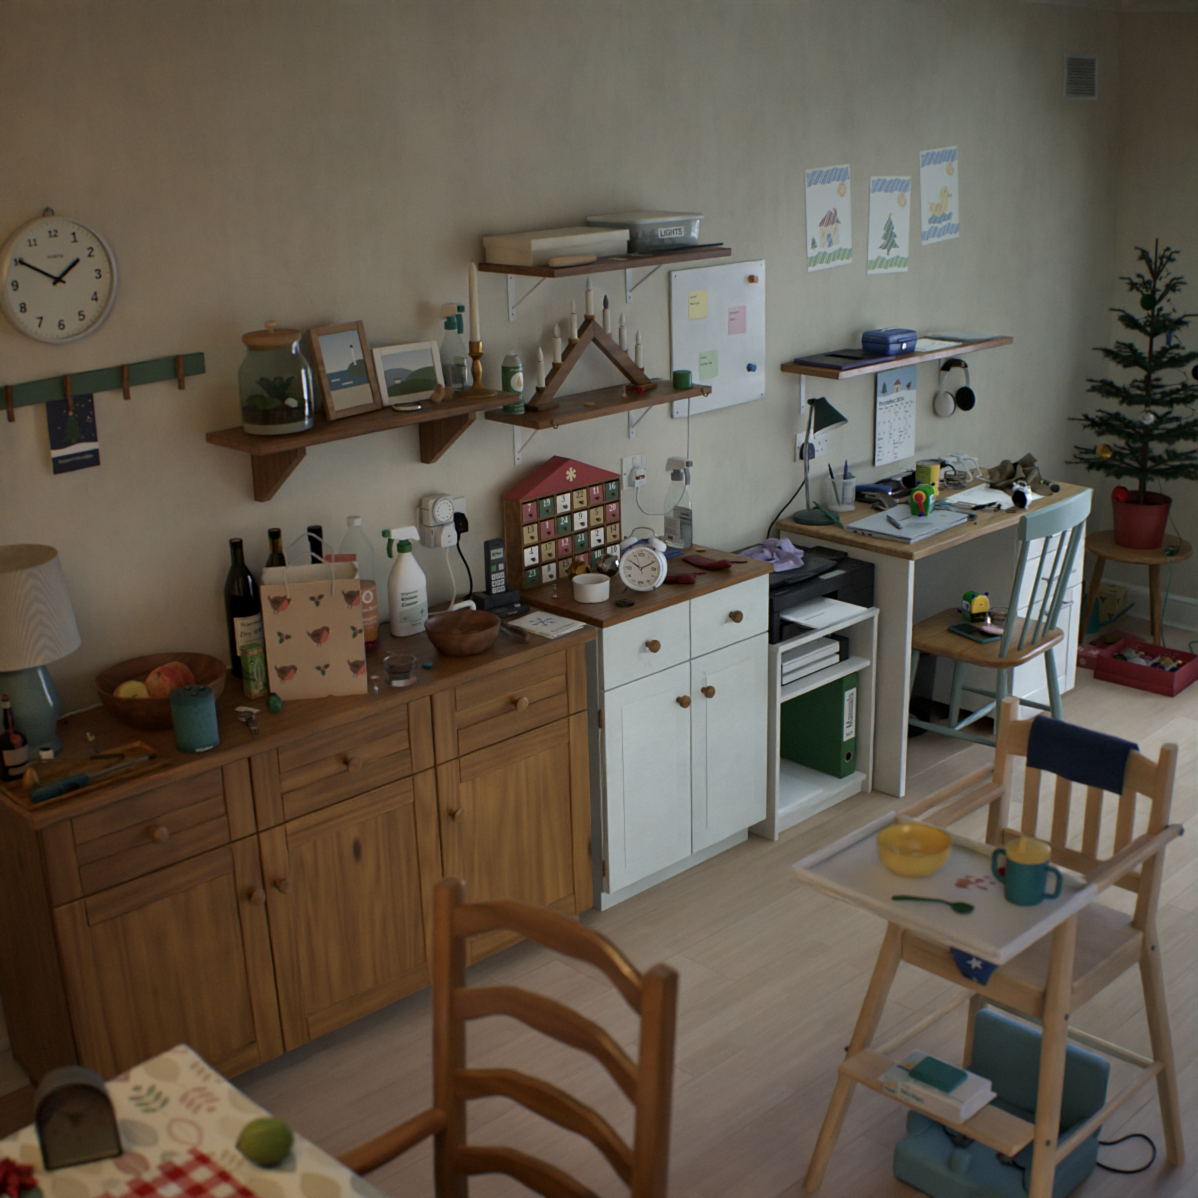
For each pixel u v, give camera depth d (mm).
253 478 3444
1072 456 5908
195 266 3230
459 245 3697
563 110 3821
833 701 4575
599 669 3793
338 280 3486
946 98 4887
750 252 4405
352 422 3385
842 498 4782
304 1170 1870
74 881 2878
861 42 4542
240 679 3410
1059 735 2830
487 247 3719
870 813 4547
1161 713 5188
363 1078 3370
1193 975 3650
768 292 4495
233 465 3407
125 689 3147
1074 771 2812
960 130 4975
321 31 3301
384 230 3540
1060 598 4604
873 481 5045
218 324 3301
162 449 3276
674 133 4099
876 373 4933
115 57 2989
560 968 3790
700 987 3694
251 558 3493
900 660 4511
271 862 3192
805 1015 3567
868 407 4942
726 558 4180
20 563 3033
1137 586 6110
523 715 3600
